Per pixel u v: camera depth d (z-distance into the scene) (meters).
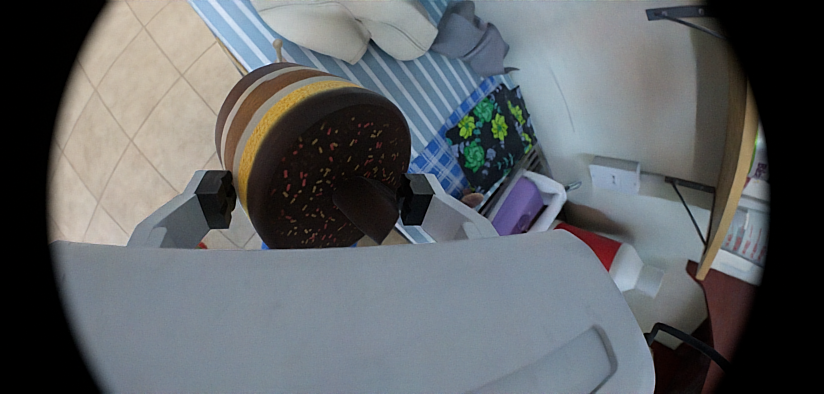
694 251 0.356
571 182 0.635
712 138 0.205
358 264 0.053
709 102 0.179
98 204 0.600
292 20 0.273
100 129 0.545
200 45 0.727
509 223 0.537
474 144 0.476
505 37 0.438
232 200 0.084
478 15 0.435
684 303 0.463
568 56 0.363
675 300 0.500
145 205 0.756
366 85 0.370
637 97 0.303
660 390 0.552
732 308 0.214
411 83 0.403
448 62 0.424
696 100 0.201
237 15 0.248
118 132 0.611
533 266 0.065
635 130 0.352
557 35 0.345
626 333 0.050
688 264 0.377
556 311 0.054
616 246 0.493
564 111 0.477
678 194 0.308
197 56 0.736
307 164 0.079
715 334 0.224
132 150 0.673
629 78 0.292
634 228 0.523
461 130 0.447
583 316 0.054
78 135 0.465
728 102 0.142
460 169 0.489
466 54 0.410
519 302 0.054
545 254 0.070
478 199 0.470
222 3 0.230
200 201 0.067
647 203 0.434
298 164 0.076
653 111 0.291
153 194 0.771
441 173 0.471
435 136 0.446
